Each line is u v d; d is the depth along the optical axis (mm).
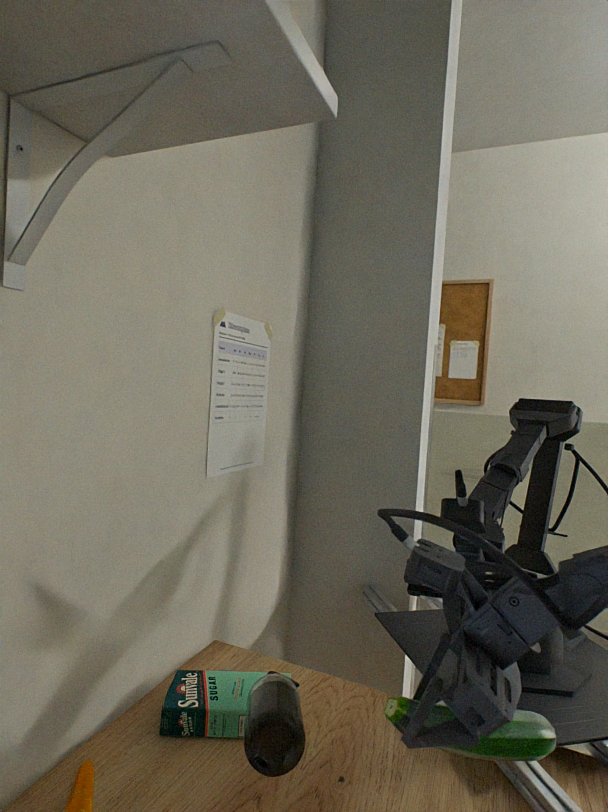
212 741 638
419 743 425
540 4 1691
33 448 530
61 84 448
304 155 1115
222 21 361
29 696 547
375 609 1039
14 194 486
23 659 537
